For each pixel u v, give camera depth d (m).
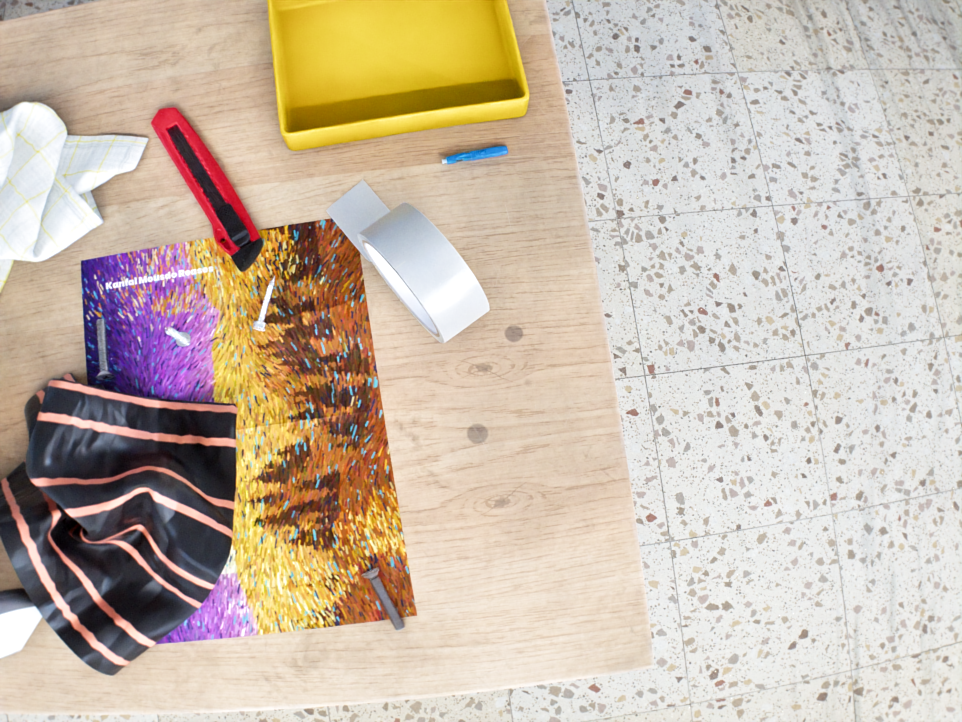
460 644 0.545
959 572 1.380
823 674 1.340
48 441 0.498
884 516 1.402
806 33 1.611
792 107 1.571
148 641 0.529
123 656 0.521
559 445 0.575
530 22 0.646
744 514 1.401
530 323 0.593
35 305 0.590
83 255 0.599
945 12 1.640
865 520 1.400
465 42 0.638
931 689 1.332
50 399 0.505
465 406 0.580
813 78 1.587
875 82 1.591
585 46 1.588
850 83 1.588
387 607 0.542
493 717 1.320
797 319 1.477
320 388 0.580
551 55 0.640
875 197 1.534
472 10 0.645
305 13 0.642
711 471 1.416
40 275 0.595
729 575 1.378
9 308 0.589
